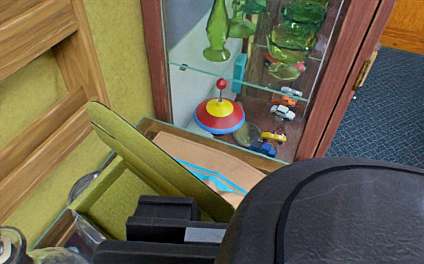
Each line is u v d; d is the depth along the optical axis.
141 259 0.112
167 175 0.219
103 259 0.113
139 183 0.312
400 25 2.619
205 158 0.627
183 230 0.126
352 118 2.117
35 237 0.518
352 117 2.124
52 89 0.453
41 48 0.338
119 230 0.295
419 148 1.946
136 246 0.114
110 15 0.521
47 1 0.331
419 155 1.907
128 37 0.587
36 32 0.326
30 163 0.374
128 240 0.129
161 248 0.114
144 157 0.222
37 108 0.438
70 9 0.359
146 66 0.683
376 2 0.421
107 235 0.284
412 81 2.427
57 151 0.411
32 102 0.427
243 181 0.591
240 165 0.617
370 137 1.999
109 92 0.585
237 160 0.626
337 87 0.527
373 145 1.952
